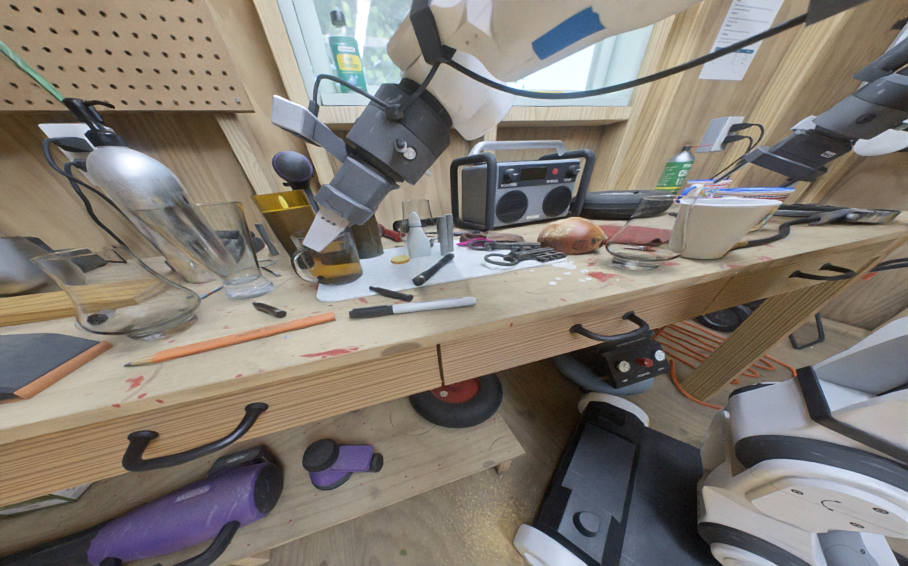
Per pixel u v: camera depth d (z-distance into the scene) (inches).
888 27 35.53
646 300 13.90
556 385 42.63
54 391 7.26
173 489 25.86
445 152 28.36
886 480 9.85
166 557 20.99
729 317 50.66
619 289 10.97
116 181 11.61
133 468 7.82
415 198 30.48
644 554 19.68
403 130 8.73
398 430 30.37
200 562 17.72
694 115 34.89
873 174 43.87
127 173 11.63
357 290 12.46
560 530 20.29
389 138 8.83
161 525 19.53
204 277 15.25
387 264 16.12
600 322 13.87
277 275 15.45
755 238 16.60
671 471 24.86
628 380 34.16
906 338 10.25
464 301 10.16
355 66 20.64
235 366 7.78
